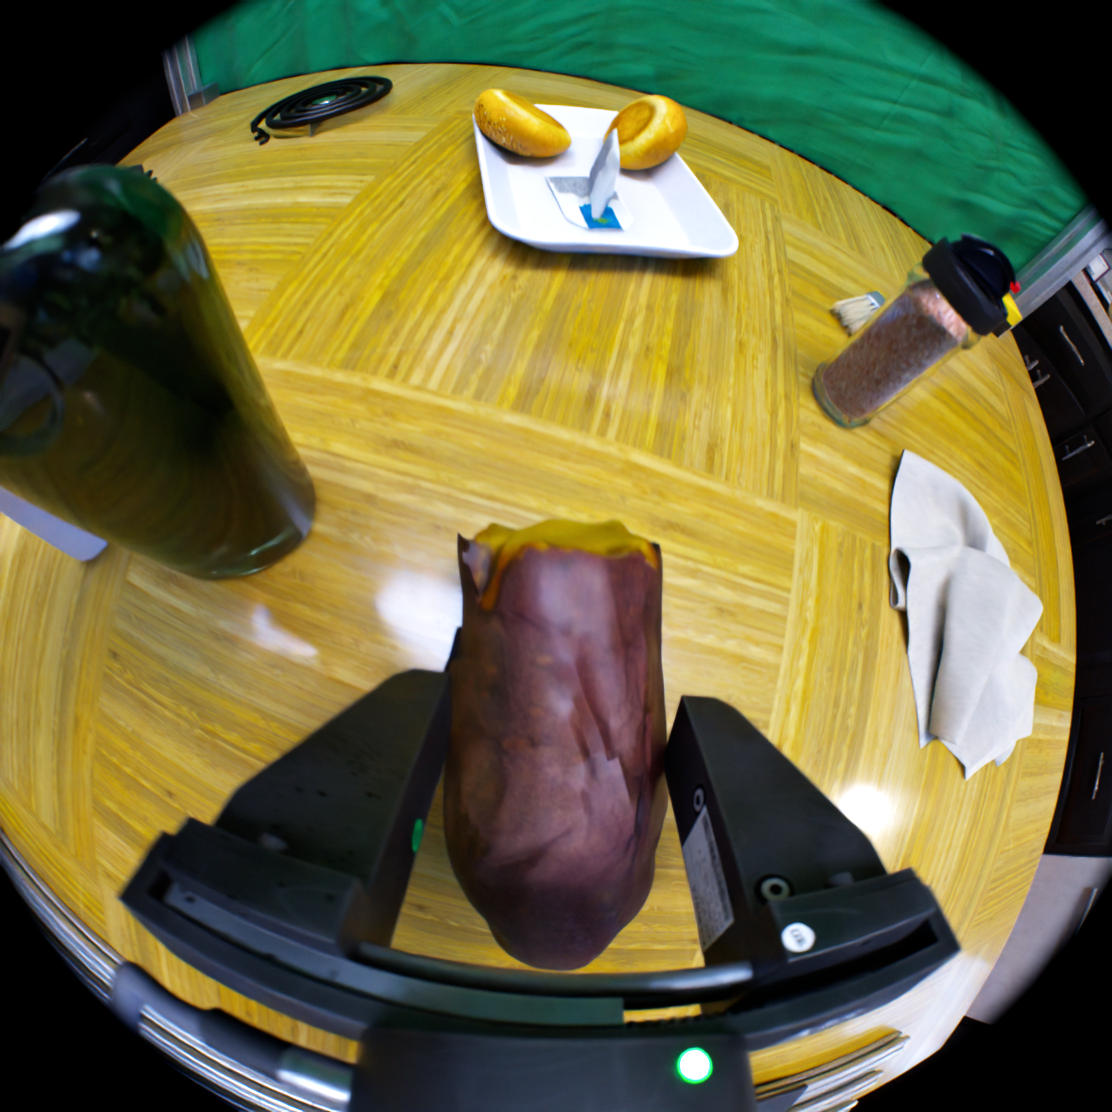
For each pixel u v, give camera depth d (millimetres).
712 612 182
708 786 92
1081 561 724
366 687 155
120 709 130
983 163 200
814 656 185
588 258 223
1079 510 757
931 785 179
